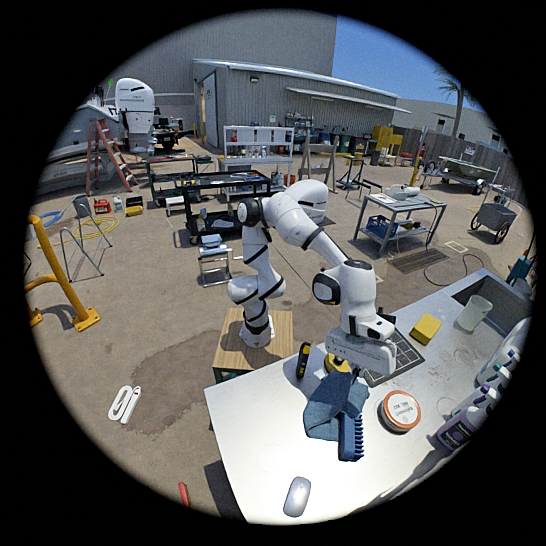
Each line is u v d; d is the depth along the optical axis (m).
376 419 0.678
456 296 1.277
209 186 2.827
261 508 0.471
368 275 0.523
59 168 4.729
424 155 11.344
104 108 6.024
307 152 5.136
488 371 0.727
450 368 0.834
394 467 0.557
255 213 0.756
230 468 0.550
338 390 0.660
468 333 0.988
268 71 8.289
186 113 15.401
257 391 0.742
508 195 8.097
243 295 0.913
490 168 8.540
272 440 0.620
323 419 0.660
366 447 0.609
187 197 2.787
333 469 0.560
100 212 3.945
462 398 0.725
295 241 0.703
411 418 0.633
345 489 0.515
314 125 10.684
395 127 12.451
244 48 14.412
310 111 10.204
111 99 12.663
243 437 0.621
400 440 0.622
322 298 0.600
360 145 11.510
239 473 0.542
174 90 14.213
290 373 0.804
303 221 0.683
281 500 0.491
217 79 9.004
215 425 0.642
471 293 1.446
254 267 0.910
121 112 4.702
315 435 0.634
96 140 4.570
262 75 8.499
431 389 0.762
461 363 0.852
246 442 0.610
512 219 3.905
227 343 1.116
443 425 0.617
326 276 0.595
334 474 0.549
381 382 0.783
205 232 3.147
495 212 3.794
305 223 0.683
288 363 0.837
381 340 0.507
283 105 9.551
